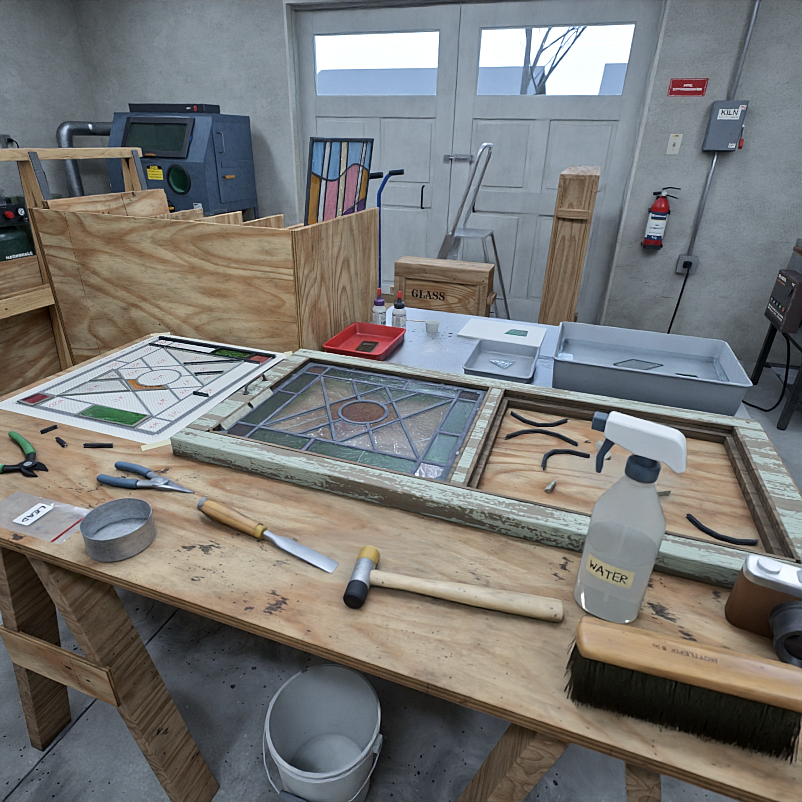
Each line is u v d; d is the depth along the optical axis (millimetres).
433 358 1373
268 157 4106
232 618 604
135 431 968
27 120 3944
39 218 1457
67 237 1452
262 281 1299
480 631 591
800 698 451
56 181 4236
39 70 3965
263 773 1202
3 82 3745
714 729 484
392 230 4141
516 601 605
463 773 1212
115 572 658
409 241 4133
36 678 1100
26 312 2200
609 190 3520
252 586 642
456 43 3458
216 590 635
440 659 558
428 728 1302
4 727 1282
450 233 3323
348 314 1570
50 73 4046
